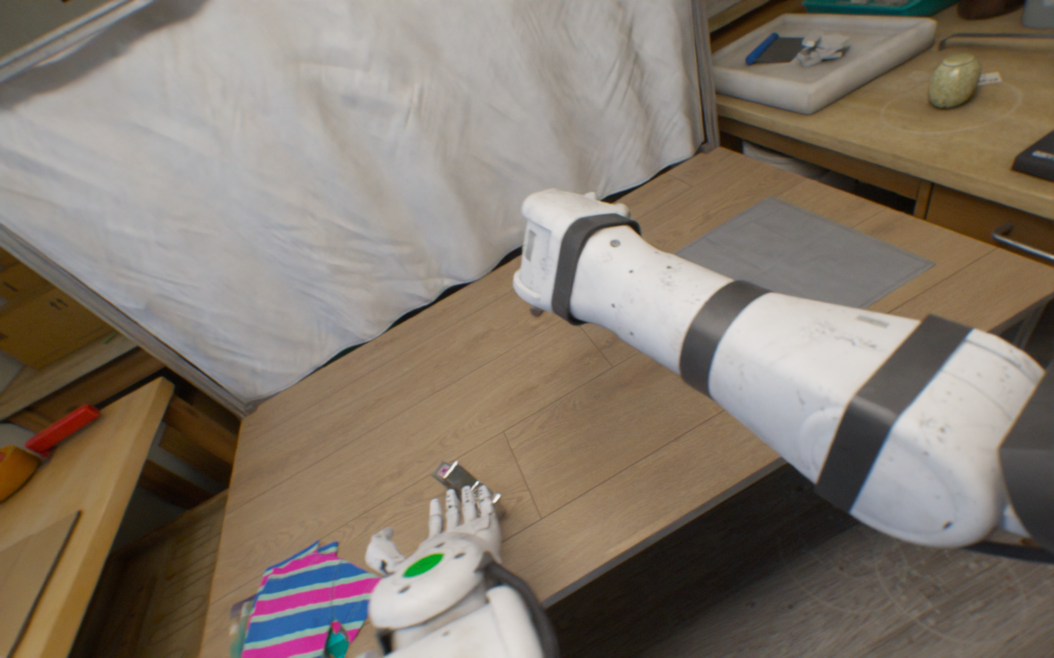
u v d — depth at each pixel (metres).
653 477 0.605
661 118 1.051
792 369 0.258
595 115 1.004
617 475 0.625
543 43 0.877
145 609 1.056
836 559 1.083
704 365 0.307
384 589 0.289
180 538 1.170
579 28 0.893
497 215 1.051
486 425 0.770
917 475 0.218
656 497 0.586
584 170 1.062
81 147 0.724
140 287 0.868
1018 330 0.640
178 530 1.202
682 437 0.628
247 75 0.748
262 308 0.960
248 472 0.912
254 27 0.714
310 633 0.607
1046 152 0.616
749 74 1.033
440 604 0.268
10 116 0.678
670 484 0.590
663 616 1.130
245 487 0.885
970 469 0.201
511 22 0.832
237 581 0.738
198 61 0.719
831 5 1.125
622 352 0.771
